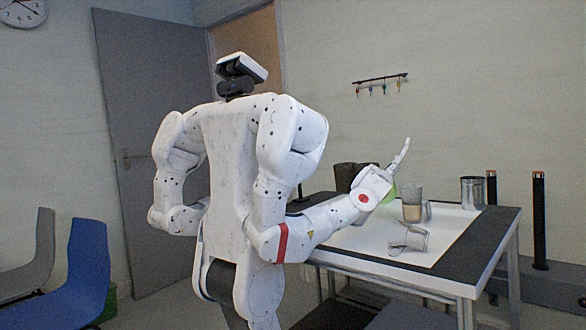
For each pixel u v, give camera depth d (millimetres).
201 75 2739
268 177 719
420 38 1656
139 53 2358
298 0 2109
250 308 801
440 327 1171
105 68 2191
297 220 831
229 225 852
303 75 2164
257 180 740
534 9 1357
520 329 1173
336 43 1971
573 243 1379
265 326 916
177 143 984
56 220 2130
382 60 1800
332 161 2107
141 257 2368
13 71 1975
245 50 3316
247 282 794
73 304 1451
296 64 2190
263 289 835
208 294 907
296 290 2285
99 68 2316
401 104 1764
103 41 2183
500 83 1464
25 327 1320
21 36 2003
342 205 869
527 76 1400
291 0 2145
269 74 3571
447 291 710
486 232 950
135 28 2338
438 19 1592
